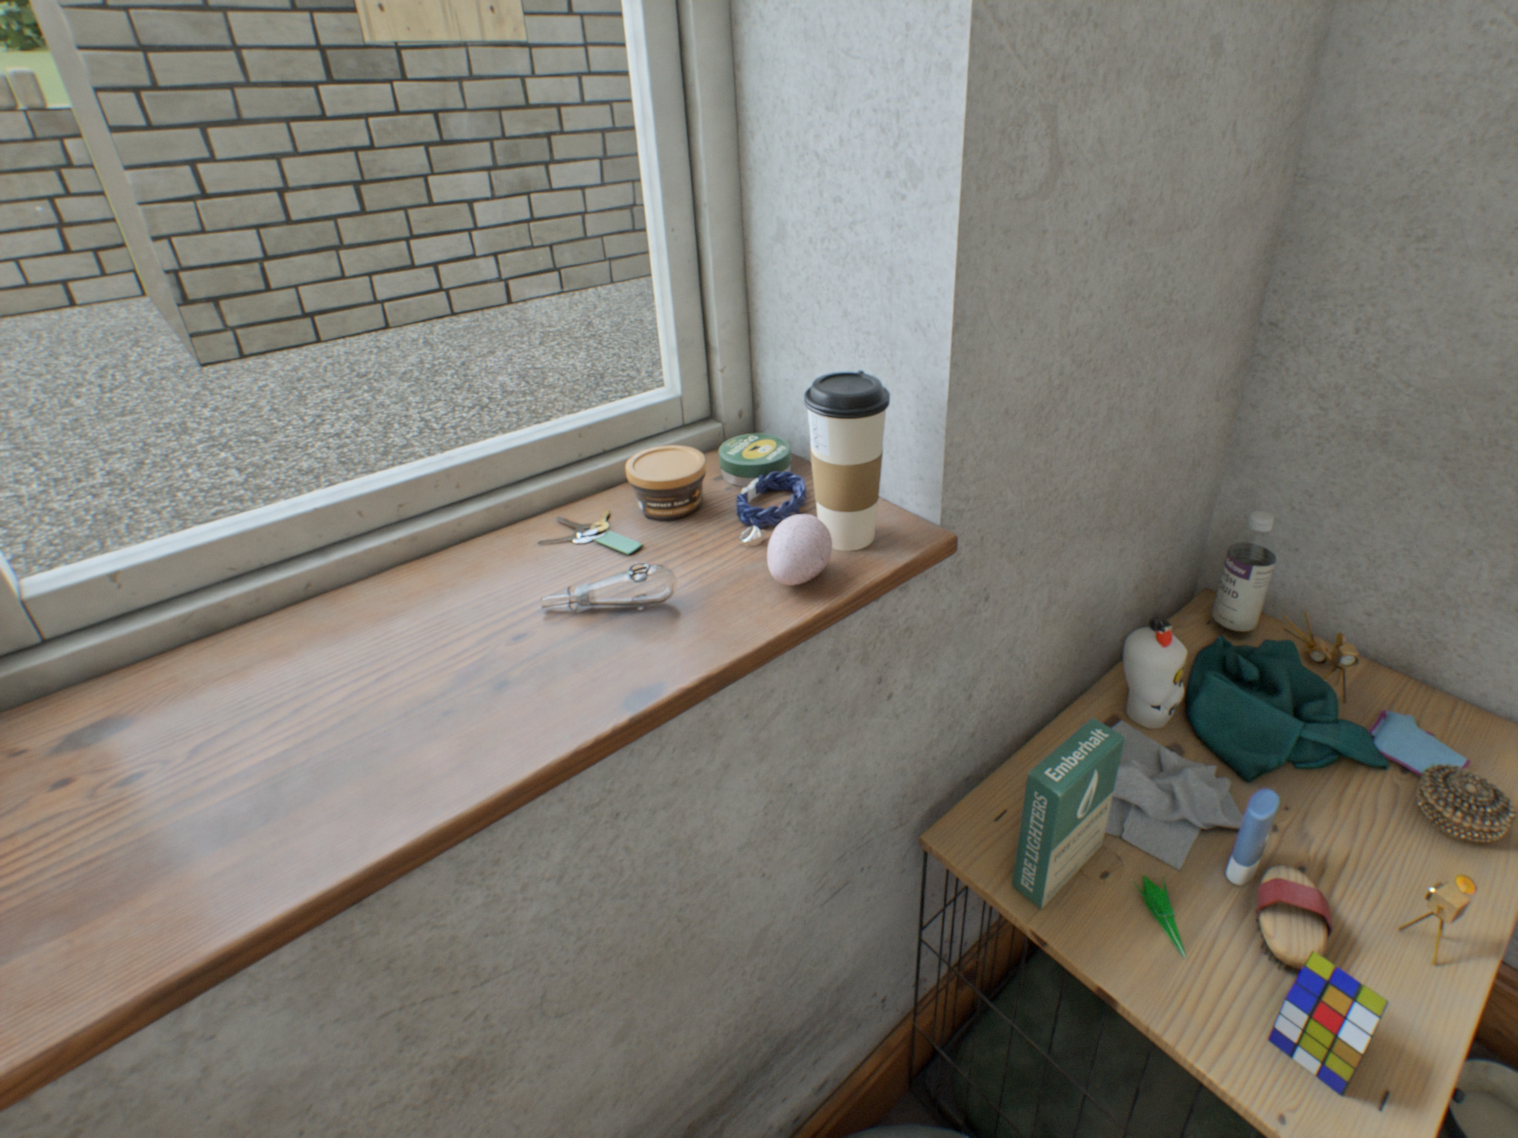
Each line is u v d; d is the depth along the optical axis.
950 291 0.776
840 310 0.896
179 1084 0.515
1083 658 1.312
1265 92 1.073
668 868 0.774
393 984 0.602
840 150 0.819
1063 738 1.216
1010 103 0.737
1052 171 0.815
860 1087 1.244
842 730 0.899
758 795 0.833
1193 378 1.231
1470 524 1.213
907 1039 1.308
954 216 0.744
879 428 0.788
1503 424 1.145
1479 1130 1.319
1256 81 1.045
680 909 0.809
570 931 0.712
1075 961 0.923
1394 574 1.313
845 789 0.946
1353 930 0.955
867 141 0.790
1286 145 1.175
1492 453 1.165
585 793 0.668
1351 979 0.833
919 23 0.705
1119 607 1.344
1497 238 1.084
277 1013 0.545
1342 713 1.260
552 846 0.663
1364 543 1.331
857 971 1.134
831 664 0.843
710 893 0.834
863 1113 1.276
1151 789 1.089
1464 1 1.032
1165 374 1.158
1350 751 1.148
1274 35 1.036
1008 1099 1.303
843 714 0.890
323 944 0.551
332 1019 0.576
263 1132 0.569
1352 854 1.044
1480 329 1.129
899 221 0.793
